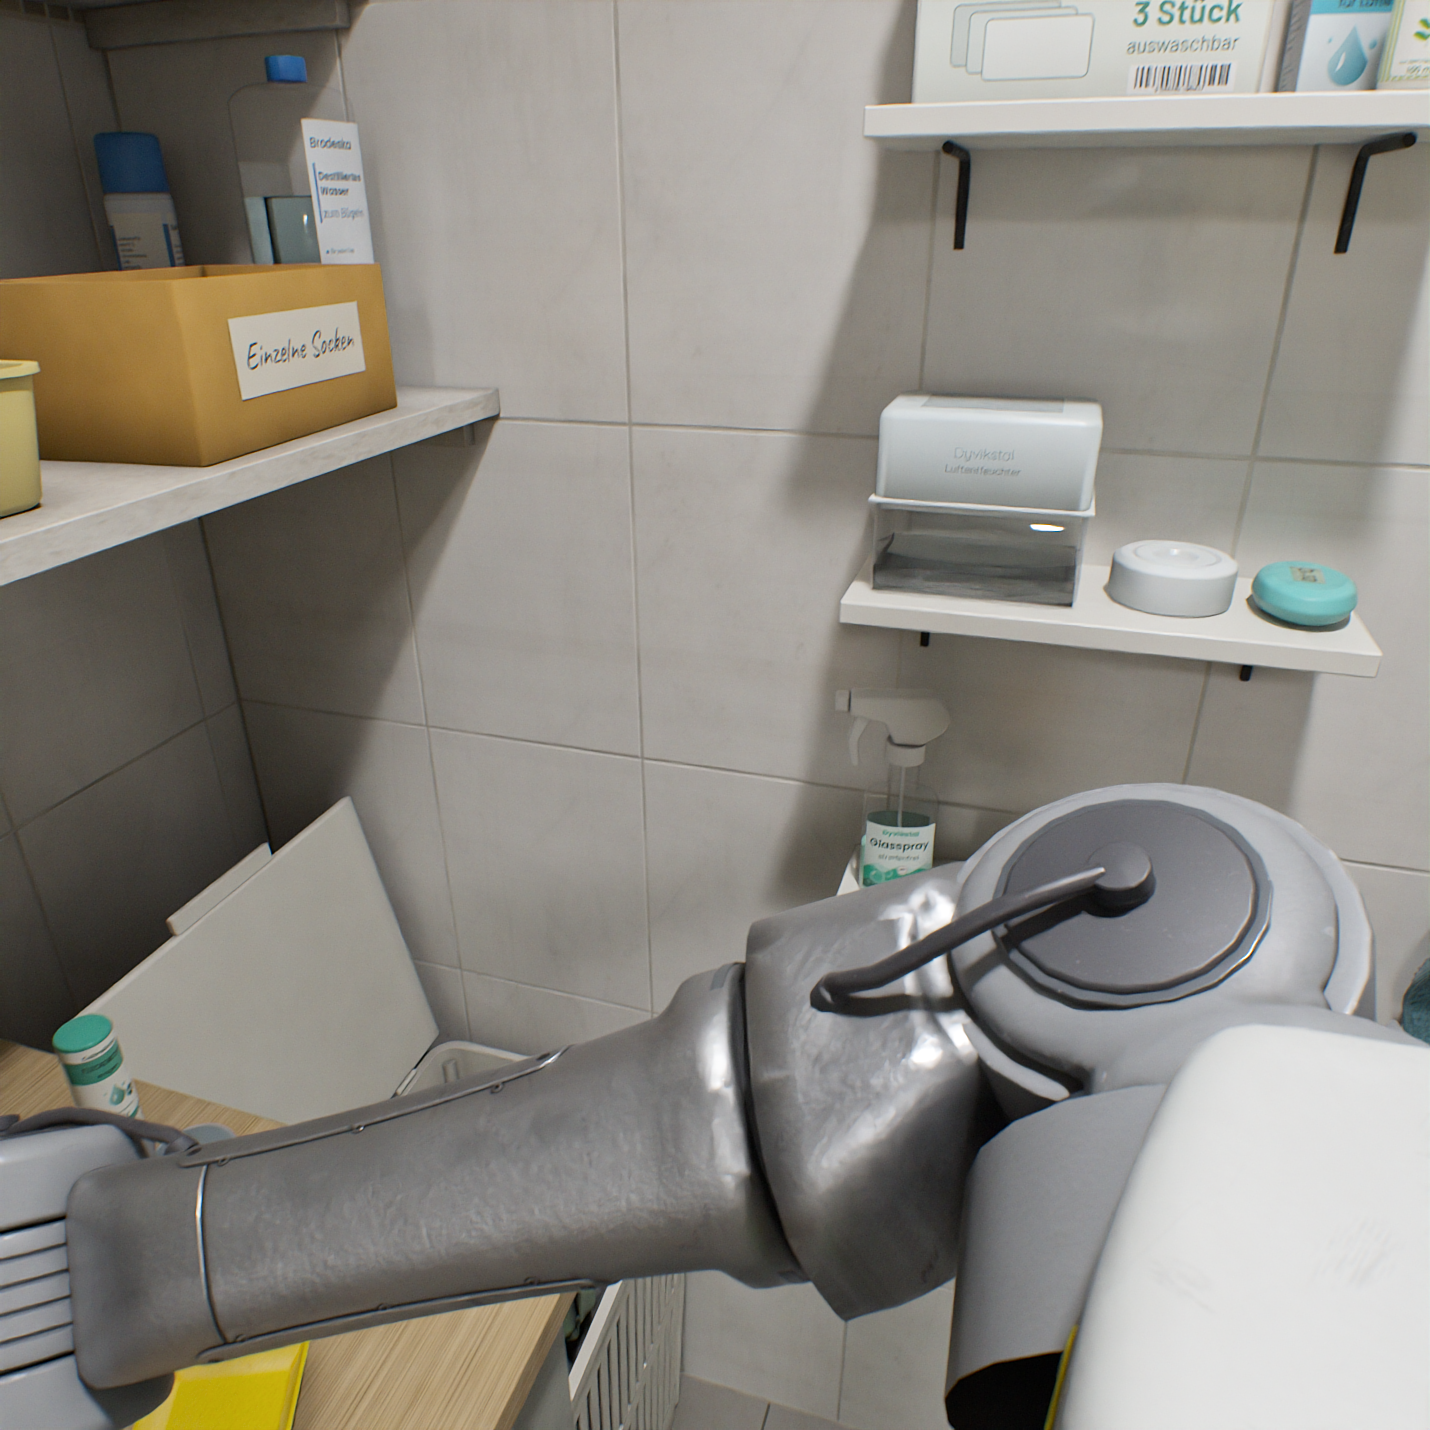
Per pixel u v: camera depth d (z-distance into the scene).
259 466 0.679
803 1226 0.258
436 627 1.092
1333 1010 0.230
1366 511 0.779
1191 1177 0.153
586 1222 0.281
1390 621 0.805
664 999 1.210
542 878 1.191
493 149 0.870
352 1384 0.596
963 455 0.730
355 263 0.824
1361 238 0.710
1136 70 0.645
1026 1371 0.267
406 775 1.191
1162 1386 0.125
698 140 0.818
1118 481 0.825
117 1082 0.709
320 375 0.761
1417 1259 0.139
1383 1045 0.177
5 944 0.968
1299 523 0.797
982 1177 0.238
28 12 0.868
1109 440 0.815
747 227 0.833
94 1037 0.691
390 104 0.881
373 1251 0.292
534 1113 0.293
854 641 0.952
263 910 1.061
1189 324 0.765
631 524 0.974
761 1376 1.453
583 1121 0.287
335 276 0.765
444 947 1.290
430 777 1.181
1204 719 0.882
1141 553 0.767
